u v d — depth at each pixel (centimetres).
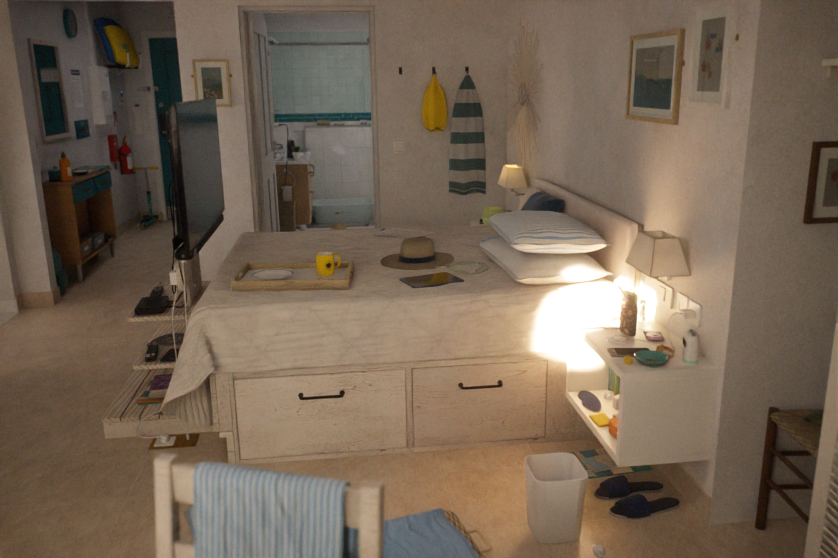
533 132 460.6
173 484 130.4
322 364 298.1
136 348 442.9
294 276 327.1
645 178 301.9
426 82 523.8
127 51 737.2
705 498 260.7
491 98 532.5
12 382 394.5
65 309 521.6
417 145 534.3
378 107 524.0
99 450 320.0
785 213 234.4
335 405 304.7
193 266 363.2
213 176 369.9
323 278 323.1
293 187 678.3
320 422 305.8
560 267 309.4
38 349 443.3
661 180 287.2
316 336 295.9
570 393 306.5
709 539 253.0
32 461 311.3
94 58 704.4
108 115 715.8
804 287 242.1
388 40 513.2
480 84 528.9
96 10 726.5
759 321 243.2
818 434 230.3
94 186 617.3
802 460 259.5
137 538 257.6
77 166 653.2
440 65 522.0
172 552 131.4
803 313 244.5
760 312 242.4
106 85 713.7
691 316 262.0
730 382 247.7
